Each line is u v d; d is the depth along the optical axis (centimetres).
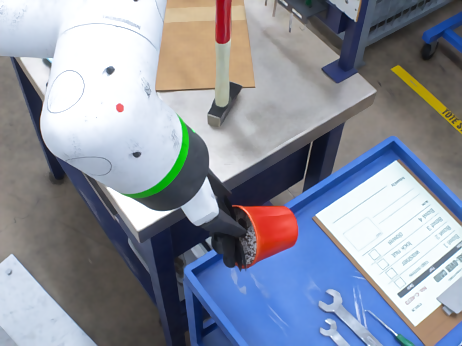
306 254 107.7
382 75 248.4
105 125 52.6
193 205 71.0
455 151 226.8
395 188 115.6
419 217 111.9
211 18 132.7
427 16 271.7
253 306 101.8
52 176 216.3
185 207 71.2
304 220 111.7
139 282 175.0
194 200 70.8
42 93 120.4
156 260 124.1
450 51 258.7
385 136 230.0
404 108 238.4
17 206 208.7
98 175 57.6
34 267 195.4
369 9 222.4
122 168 56.9
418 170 116.6
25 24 59.4
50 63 125.0
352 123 233.2
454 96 243.2
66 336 180.8
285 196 213.8
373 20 250.3
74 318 185.8
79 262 197.1
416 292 103.1
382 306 102.0
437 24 243.6
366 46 243.4
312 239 109.4
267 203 189.7
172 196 64.4
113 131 53.2
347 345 97.4
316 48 128.8
